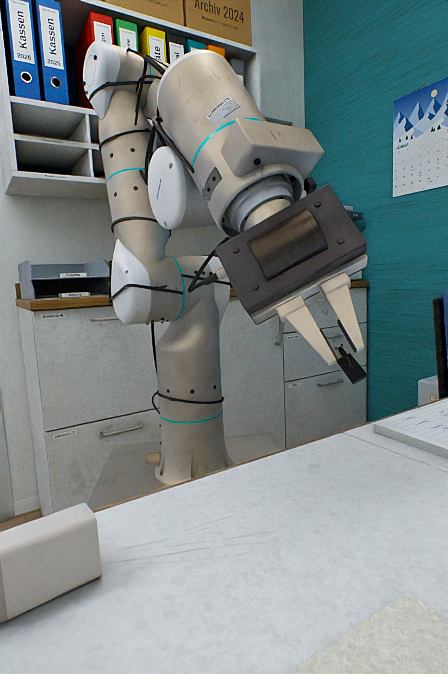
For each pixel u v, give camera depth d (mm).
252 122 378
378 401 2124
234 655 221
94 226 1800
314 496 377
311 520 340
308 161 409
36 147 1421
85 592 272
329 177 2237
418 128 1781
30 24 1329
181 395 758
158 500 382
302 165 411
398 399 2021
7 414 1690
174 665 217
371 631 227
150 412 1530
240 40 1747
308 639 229
